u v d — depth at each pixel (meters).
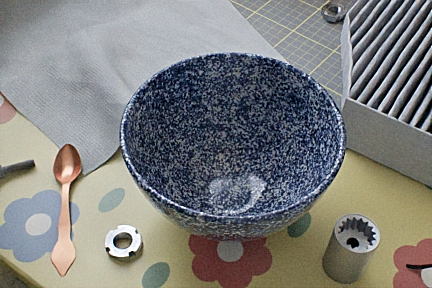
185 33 0.535
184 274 0.371
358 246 0.349
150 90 0.372
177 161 0.402
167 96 0.389
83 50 0.485
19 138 0.451
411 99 0.402
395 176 0.427
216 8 0.565
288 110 0.396
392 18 0.467
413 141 0.390
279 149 0.406
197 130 0.413
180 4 0.569
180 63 0.381
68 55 0.491
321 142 0.369
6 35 0.538
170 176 0.392
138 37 0.533
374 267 0.375
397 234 0.393
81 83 0.472
